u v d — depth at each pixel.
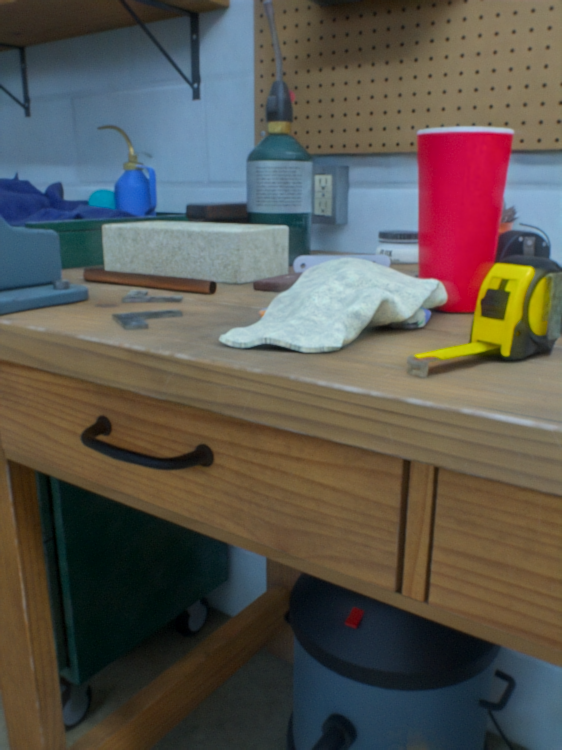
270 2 0.901
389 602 0.506
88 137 1.549
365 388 0.398
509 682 1.040
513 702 1.245
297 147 0.965
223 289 0.775
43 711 0.885
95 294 0.738
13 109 1.681
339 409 0.409
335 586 1.027
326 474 0.508
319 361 0.459
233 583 1.611
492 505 0.436
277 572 1.441
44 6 1.240
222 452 0.565
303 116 1.196
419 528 0.476
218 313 0.630
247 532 0.570
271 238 0.855
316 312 0.533
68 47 1.521
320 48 1.147
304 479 0.521
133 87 1.441
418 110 1.075
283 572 1.431
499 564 0.442
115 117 1.486
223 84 1.302
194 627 1.555
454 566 0.462
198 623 1.564
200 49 1.315
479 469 0.365
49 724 0.897
